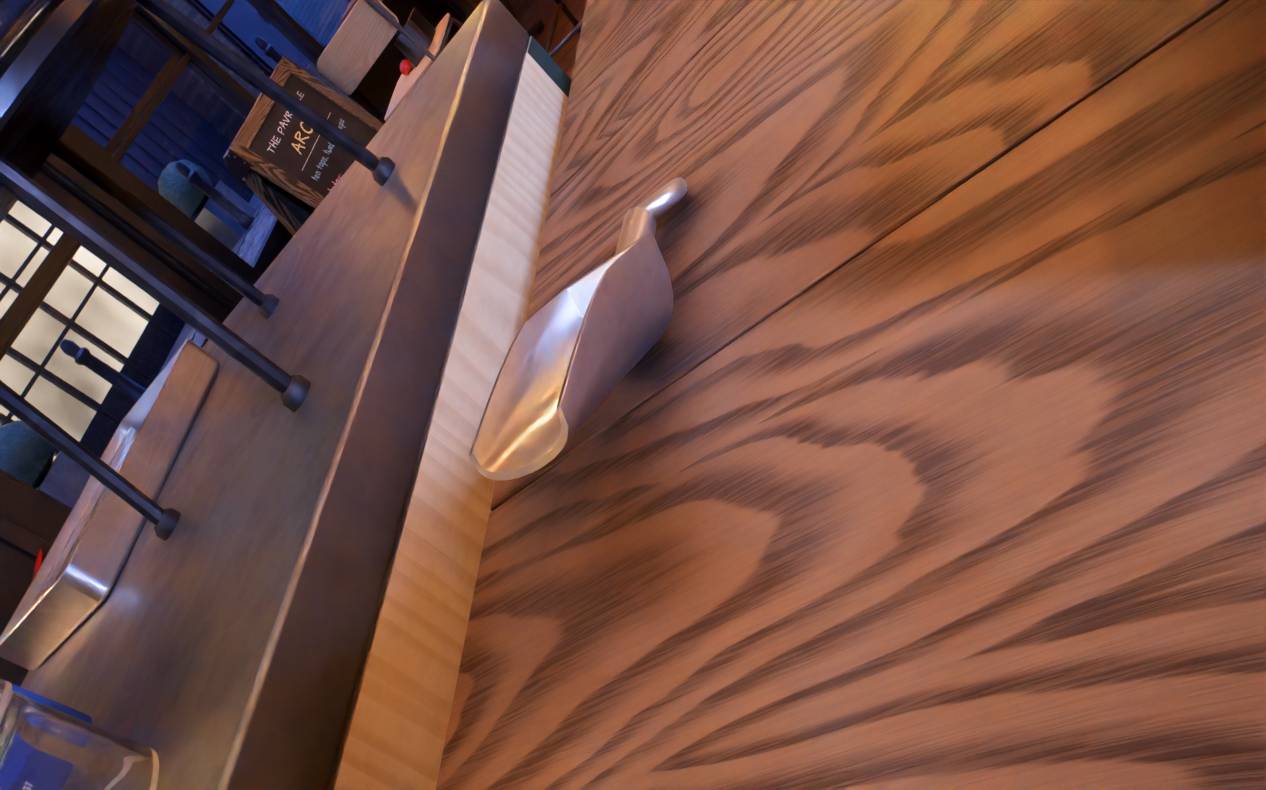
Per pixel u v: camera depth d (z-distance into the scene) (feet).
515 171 1.558
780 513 0.612
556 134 1.715
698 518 0.677
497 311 1.365
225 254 10.517
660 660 0.635
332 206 1.967
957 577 0.487
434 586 1.071
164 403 1.921
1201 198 0.486
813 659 0.533
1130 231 0.509
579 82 1.448
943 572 0.495
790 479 0.620
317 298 1.586
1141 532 0.426
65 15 1.192
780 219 0.789
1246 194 0.469
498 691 0.776
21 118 1.213
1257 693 0.367
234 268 10.528
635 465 0.778
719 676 0.585
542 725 0.705
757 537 0.618
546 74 1.781
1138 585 0.416
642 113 1.168
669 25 1.248
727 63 1.036
